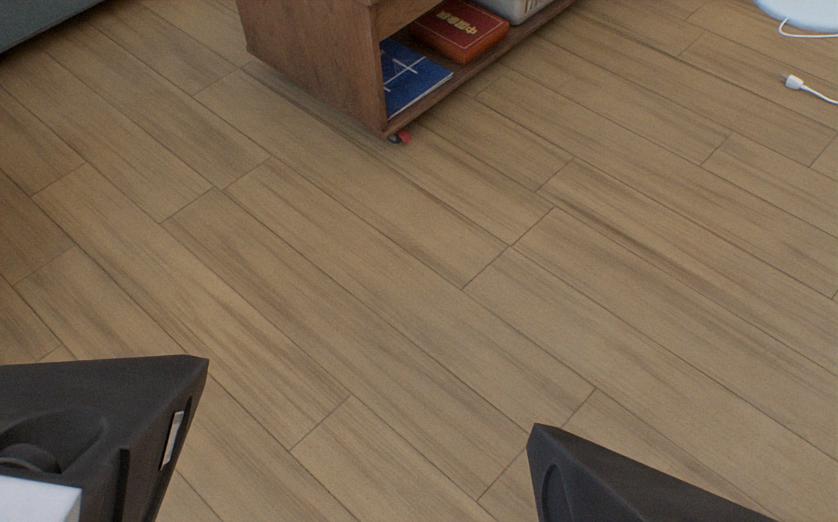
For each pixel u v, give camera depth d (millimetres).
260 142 1790
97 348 1449
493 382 1366
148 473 85
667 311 1444
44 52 2051
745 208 1596
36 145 1818
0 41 1930
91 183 1729
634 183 1655
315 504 1241
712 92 1829
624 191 1641
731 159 1687
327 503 1241
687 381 1350
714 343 1396
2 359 1443
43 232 1642
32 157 1793
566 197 1638
